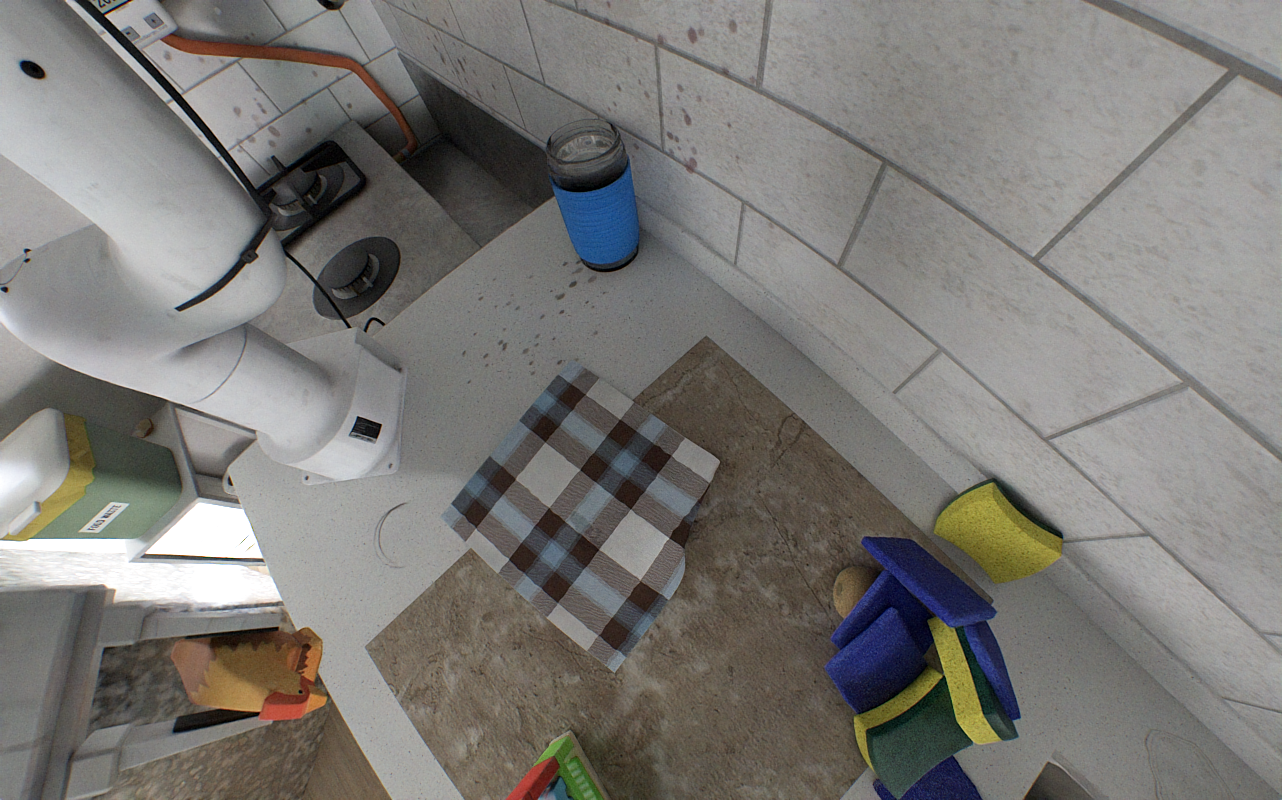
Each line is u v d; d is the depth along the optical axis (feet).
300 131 2.171
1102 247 0.520
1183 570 0.729
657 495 1.261
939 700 0.897
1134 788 0.889
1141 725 0.943
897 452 1.277
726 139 0.972
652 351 1.434
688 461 1.287
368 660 1.116
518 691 1.080
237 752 2.469
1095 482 0.791
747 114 0.865
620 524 1.234
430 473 1.319
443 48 1.742
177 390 0.758
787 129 0.820
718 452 1.302
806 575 1.164
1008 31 0.436
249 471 1.349
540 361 1.441
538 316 1.507
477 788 0.987
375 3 1.941
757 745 1.009
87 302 0.534
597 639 1.124
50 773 0.297
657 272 1.549
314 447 1.103
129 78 0.434
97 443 1.882
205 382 0.789
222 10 1.575
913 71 0.557
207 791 2.249
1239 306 0.428
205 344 0.783
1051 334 0.676
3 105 0.325
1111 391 0.645
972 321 0.804
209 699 0.412
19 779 0.263
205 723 0.400
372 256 1.831
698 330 1.454
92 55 0.388
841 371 1.295
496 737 1.036
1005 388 0.844
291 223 1.968
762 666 1.083
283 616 2.994
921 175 0.674
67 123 0.371
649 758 1.009
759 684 1.067
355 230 1.908
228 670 0.424
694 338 1.444
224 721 0.414
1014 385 0.818
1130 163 0.432
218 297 0.607
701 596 1.159
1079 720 0.965
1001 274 0.683
